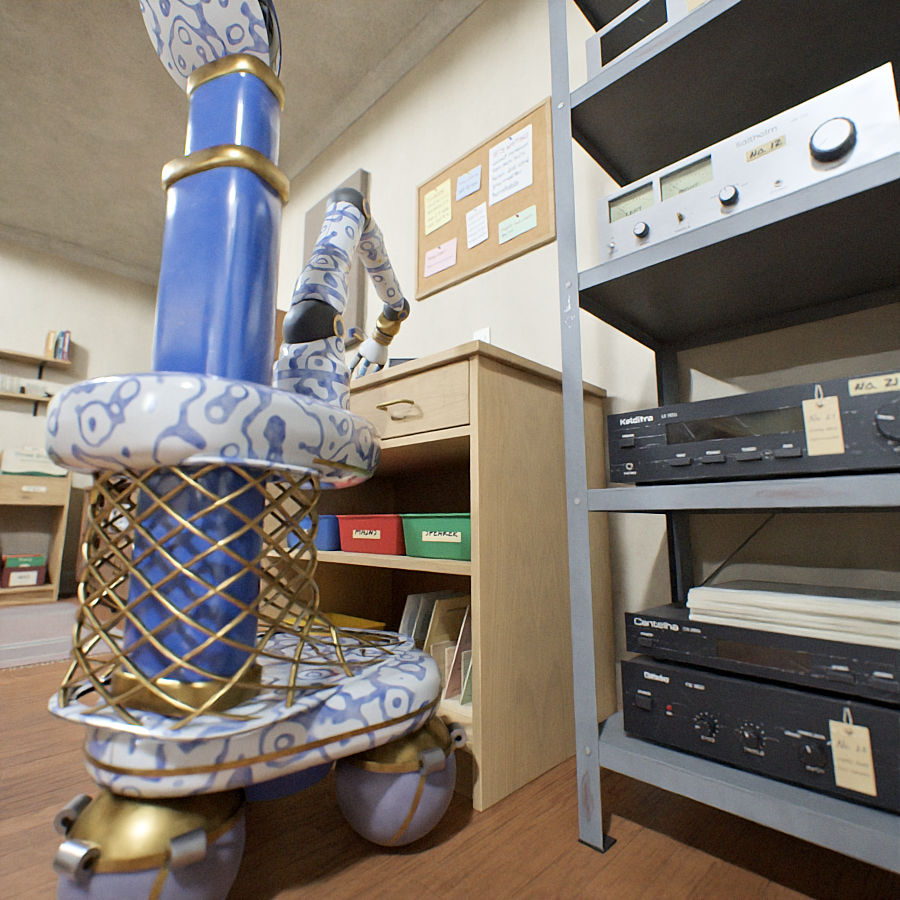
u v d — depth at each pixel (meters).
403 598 1.751
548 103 1.562
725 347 1.140
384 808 0.696
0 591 2.906
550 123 1.548
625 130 1.028
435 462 1.395
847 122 0.648
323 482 0.800
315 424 0.691
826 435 0.631
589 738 0.771
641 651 0.790
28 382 3.426
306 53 2.139
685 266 0.856
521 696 0.947
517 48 1.709
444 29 1.985
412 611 1.181
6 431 3.317
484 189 1.725
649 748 0.739
